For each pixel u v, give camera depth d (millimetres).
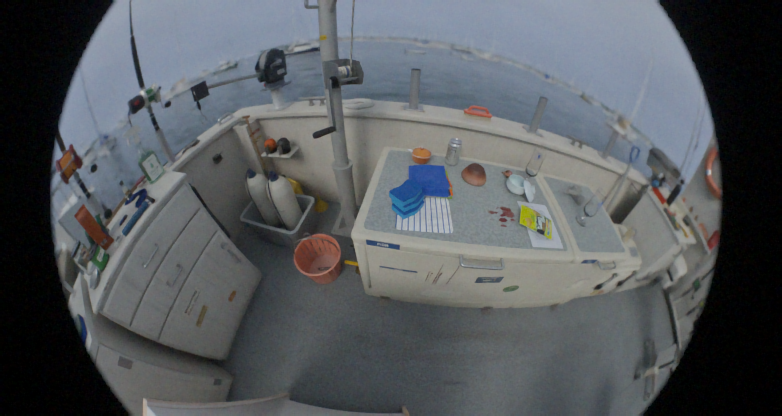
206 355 500
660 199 461
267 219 1198
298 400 572
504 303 879
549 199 749
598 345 568
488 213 685
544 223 599
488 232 622
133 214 327
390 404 603
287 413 358
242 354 690
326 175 1406
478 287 753
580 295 834
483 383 641
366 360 777
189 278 511
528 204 720
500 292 772
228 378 518
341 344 833
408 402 609
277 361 712
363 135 1129
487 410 518
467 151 1069
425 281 773
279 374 660
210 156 948
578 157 846
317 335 857
